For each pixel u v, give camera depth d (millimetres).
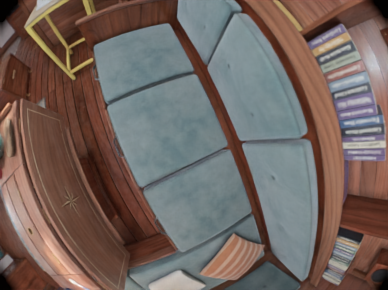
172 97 671
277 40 282
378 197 175
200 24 482
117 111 596
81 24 344
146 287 584
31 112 286
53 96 785
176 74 683
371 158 166
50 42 611
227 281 804
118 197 970
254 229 798
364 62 134
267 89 366
